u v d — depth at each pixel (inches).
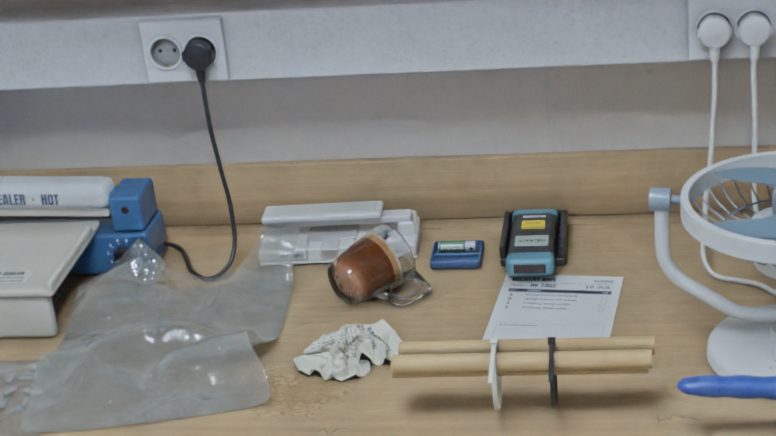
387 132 82.83
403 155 83.29
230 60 77.33
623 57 74.51
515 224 78.51
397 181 82.49
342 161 82.60
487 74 80.63
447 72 80.88
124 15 77.46
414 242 78.73
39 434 66.90
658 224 65.51
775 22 72.34
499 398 64.56
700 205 80.75
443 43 75.43
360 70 76.63
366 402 66.80
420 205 82.92
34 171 85.41
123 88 83.79
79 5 82.02
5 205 80.15
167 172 84.11
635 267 75.95
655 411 64.05
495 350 62.41
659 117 80.39
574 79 80.11
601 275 75.51
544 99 80.81
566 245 78.10
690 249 77.17
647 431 62.76
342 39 76.04
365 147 83.39
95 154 85.78
